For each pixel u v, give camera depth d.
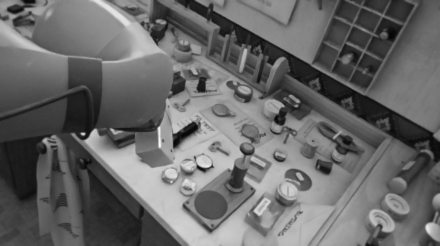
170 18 1.351
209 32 1.254
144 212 0.745
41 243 1.528
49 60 0.313
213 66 1.171
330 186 0.845
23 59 0.299
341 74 1.002
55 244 1.259
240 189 0.759
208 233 0.680
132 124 0.414
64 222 1.202
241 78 1.135
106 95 0.351
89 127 0.352
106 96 0.351
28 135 0.337
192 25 1.298
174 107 0.959
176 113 0.943
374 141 0.992
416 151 0.937
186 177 0.778
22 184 1.616
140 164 0.780
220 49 1.237
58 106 0.325
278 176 0.836
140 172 0.763
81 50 0.379
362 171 0.831
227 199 0.737
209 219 0.691
